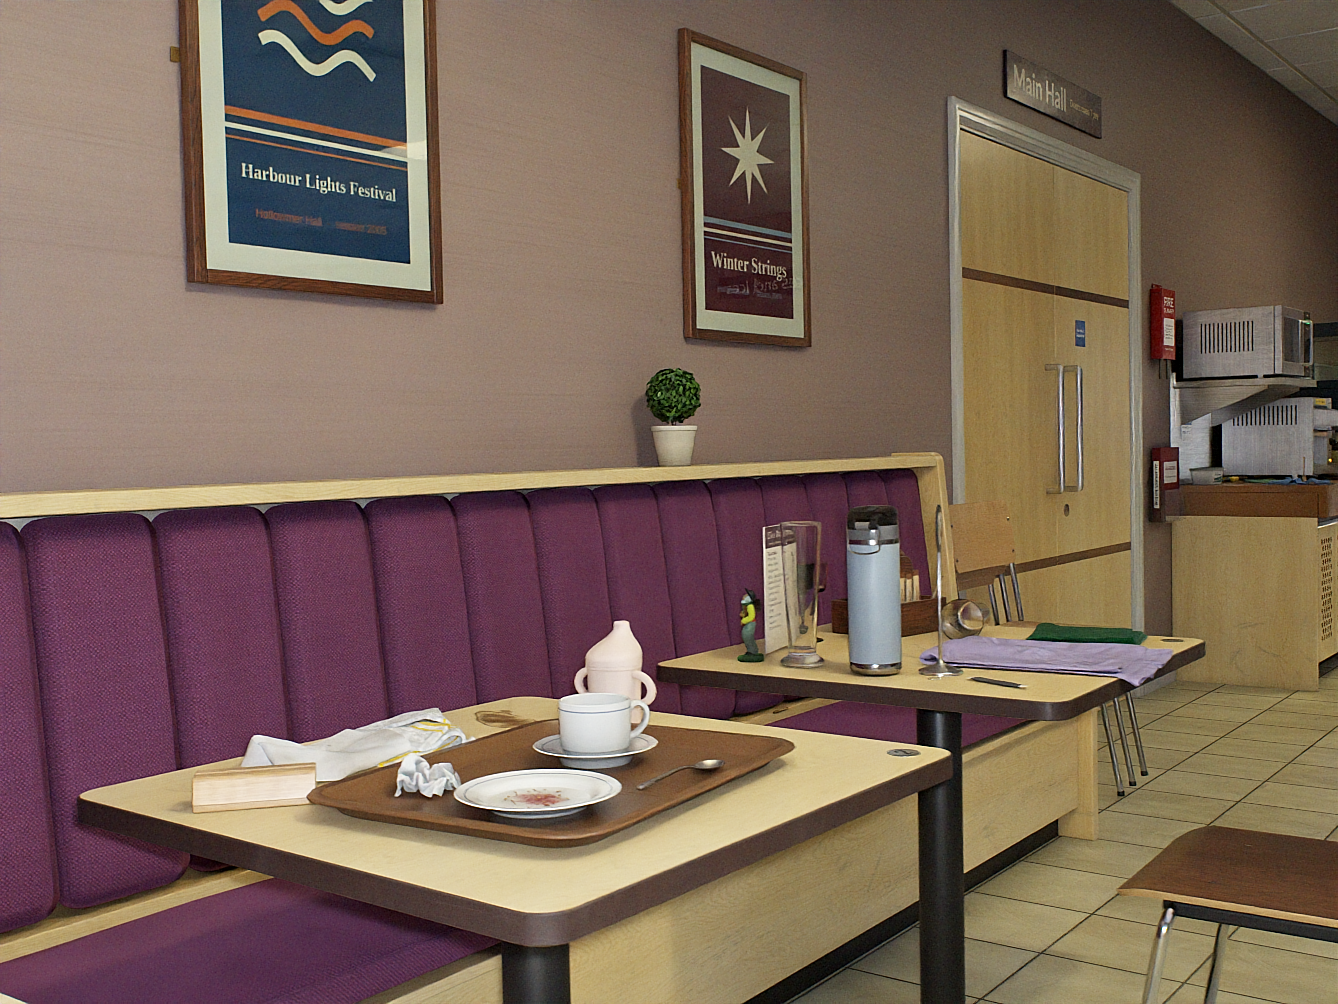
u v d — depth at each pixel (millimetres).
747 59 3536
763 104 3615
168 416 2263
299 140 2449
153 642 2073
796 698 3462
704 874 1234
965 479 4624
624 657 1776
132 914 2011
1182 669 6291
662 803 1329
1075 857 3690
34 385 2085
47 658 1964
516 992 1542
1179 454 6374
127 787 1532
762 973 2599
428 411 2714
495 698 2625
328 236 2500
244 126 2358
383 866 1221
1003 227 4852
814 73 3841
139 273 2221
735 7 3537
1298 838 2256
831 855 2796
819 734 1733
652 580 3034
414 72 2661
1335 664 6644
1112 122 5676
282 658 2274
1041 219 5117
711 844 1267
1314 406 6766
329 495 2307
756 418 3623
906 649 2418
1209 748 4931
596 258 3111
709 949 2464
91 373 2157
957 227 4507
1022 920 3217
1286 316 6112
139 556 2081
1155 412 6118
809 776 1516
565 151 3027
